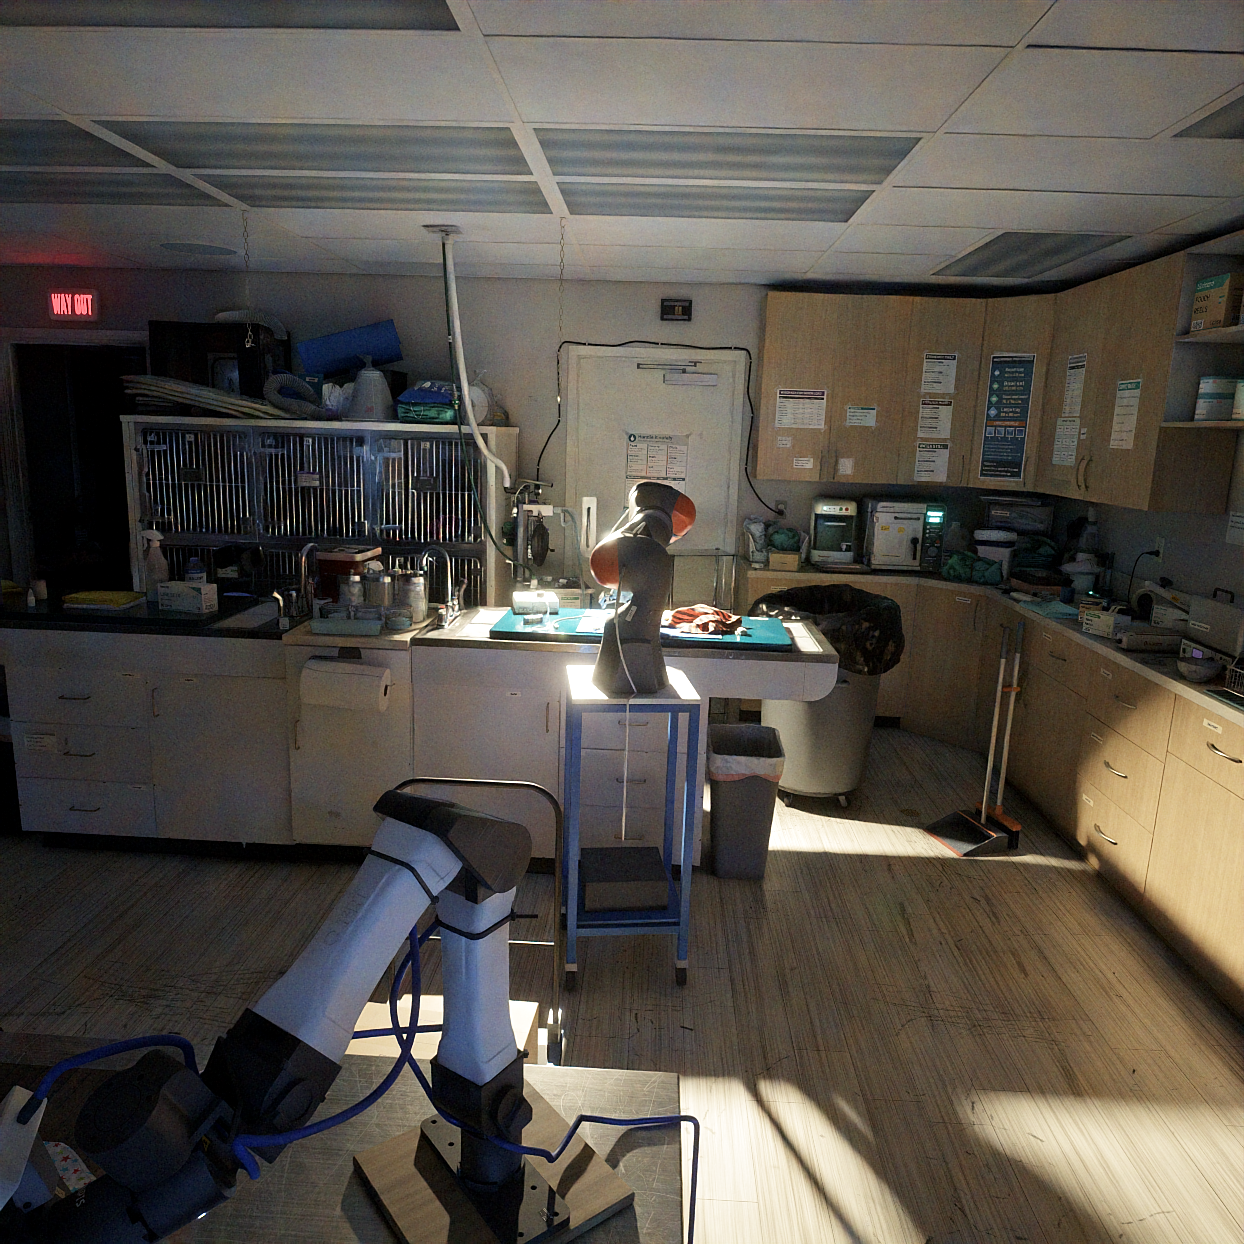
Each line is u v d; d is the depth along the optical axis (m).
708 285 5.505
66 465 7.005
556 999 2.335
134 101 2.616
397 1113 1.052
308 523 5.773
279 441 4.976
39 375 6.653
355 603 3.522
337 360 5.312
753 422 5.653
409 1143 0.992
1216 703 2.832
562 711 3.352
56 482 6.897
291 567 5.846
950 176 3.109
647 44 2.123
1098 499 4.317
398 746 3.373
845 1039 2.615
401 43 2.160
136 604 3.560
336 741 3.379
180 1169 0.623
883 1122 2.300
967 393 5.250
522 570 5.116
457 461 5.670
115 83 2.475
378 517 5.032
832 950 3.068
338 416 5.018
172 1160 0.601
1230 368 3.731
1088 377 4.467
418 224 4.164
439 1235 0.880
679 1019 2.681
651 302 5.538
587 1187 0.943
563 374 5.643
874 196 3.384
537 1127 1.022
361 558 3.625
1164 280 3.808
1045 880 3.606
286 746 3.423
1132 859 3.332
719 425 5.739
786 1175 2.125
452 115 2.661
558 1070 1.133
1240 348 3.714
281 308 5.633
